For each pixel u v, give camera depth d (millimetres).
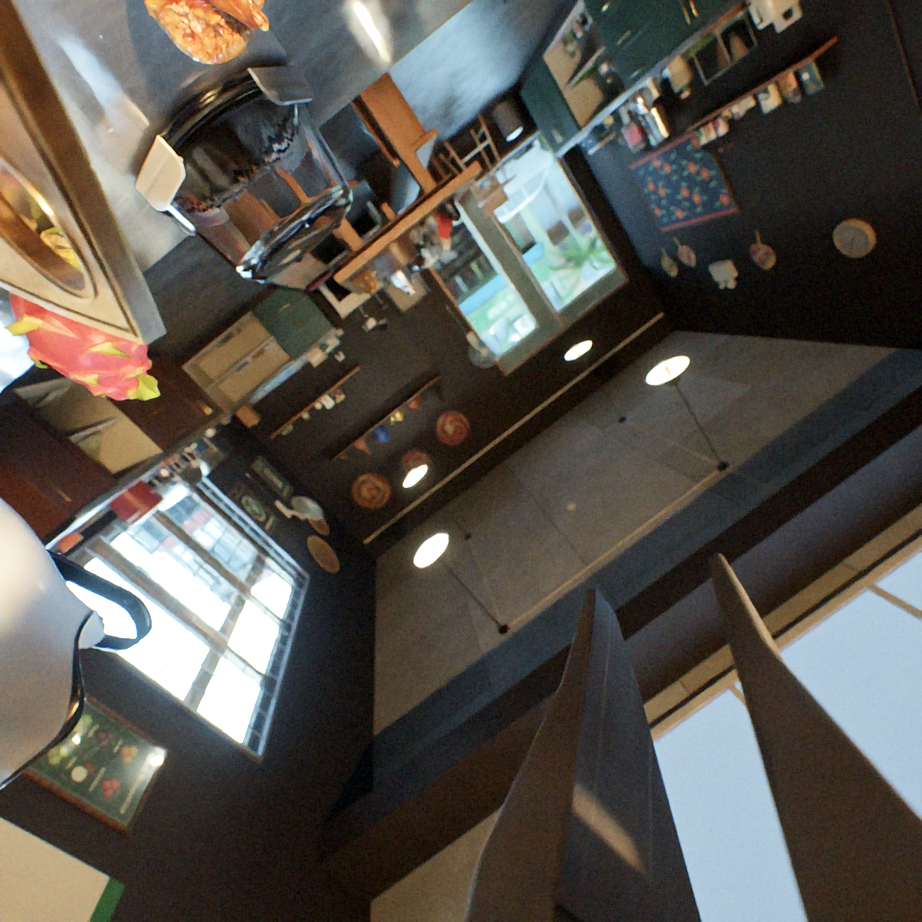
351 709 4392
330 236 5770
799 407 4294
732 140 4154
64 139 72
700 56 3886
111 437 3479
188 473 3837
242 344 6293
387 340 6594
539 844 93
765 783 2363
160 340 4497
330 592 5518
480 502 6787
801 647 2738
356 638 5330
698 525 3953
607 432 6093
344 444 6910
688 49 3753
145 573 3369
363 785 3862
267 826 2904
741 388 5054
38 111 68
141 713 2701
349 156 3642
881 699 2337
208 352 6091
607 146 5686
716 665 2979
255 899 2564
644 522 4381
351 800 3640
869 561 2895
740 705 2701
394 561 7033
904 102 2927
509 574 5041
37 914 1839
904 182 3220
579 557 4562
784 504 2947
